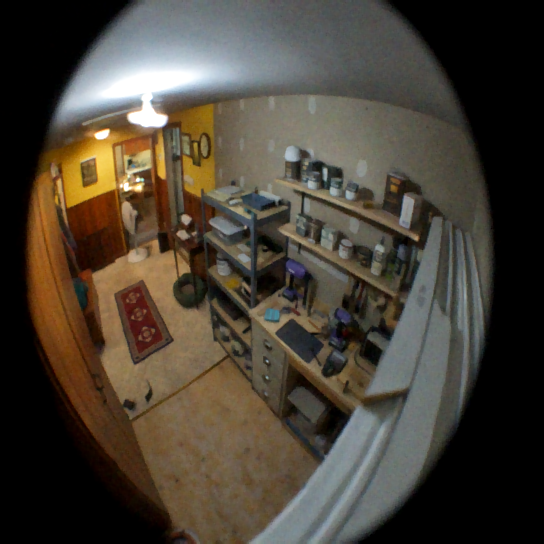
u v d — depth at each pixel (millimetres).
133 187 5310
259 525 1199
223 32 360
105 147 3365
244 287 2117
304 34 360
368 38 299
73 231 3283
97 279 3554
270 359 1710
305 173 1389
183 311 3088
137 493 756
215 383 2245
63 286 809
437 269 467
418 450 167
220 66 653
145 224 5548
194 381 2240
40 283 480
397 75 451
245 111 1877
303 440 1677
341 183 1195
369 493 149
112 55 312
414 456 164
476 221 648
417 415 203
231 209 1712
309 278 1654
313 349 1450
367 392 244
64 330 660
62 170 2797
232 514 1262
